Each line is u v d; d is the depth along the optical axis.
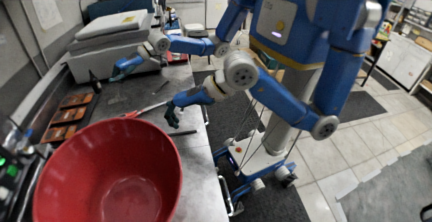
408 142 1.539
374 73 2.837
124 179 0.399
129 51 0.664
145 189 0.387
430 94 2.153
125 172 0.403
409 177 1.208
